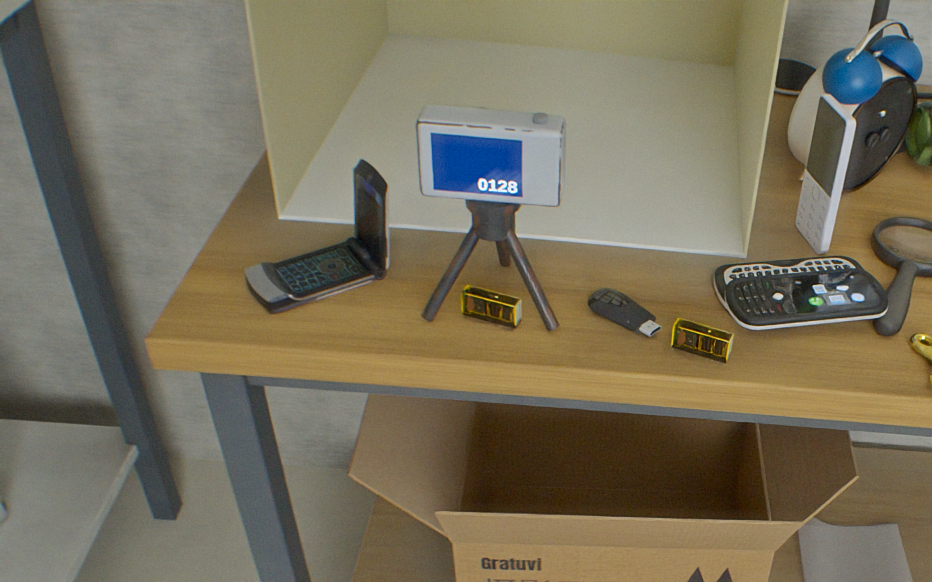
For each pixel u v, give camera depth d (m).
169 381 1.501
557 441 1.405
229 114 1.213
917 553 1.484
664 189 0.952
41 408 1.522
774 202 0.971
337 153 0.921
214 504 1.555
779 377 0.784
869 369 0.808
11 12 0.915
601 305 0.800
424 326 0.767
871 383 0.796
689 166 0.990
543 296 0.765
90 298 1.230
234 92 1.194
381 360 0.740
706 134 1.043
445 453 1.187
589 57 1.140
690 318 0.821
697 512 1.468
